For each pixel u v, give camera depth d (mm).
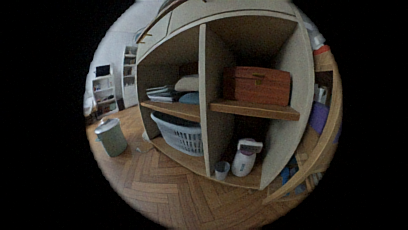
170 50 302
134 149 465
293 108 157
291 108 157
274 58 317
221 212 161
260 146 203
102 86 833
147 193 179
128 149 434
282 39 149
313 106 144
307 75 89
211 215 146
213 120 252
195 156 419
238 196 241
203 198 241
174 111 274
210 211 168
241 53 391
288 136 162
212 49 197
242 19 118
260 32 157
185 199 221
